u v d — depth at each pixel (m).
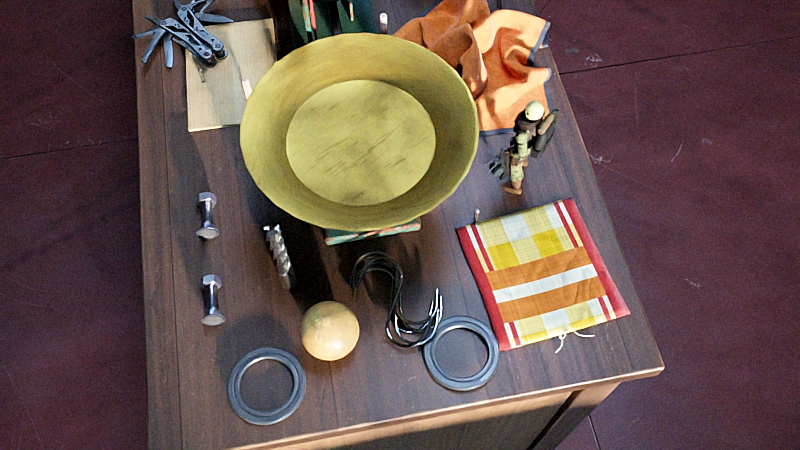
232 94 1.015
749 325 1.818
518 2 1.098
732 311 1.835
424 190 0.788
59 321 1.820
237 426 0.816
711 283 1.868
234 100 1.010
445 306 0.880
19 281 1.867
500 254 0.907
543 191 0.951
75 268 1.884
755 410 1.724
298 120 0.843
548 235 0.919
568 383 0.838
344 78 0.867
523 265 0.901
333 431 0.815
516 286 0.888
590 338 0.862
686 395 1.739
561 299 0.880
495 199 0.946
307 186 0.803
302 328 0.816
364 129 0.837
